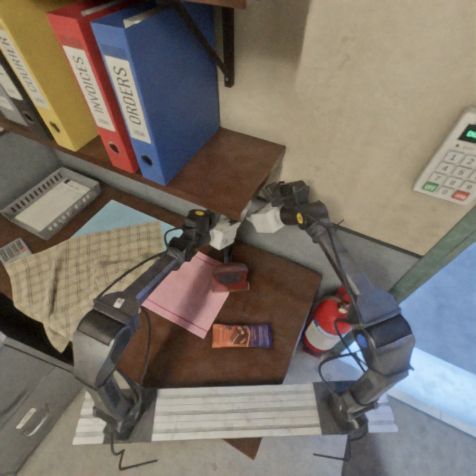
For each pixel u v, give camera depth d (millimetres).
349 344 1402
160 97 521
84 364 483
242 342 887
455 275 1887
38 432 1295
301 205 610
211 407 763
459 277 1877
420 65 488
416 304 1760
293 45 560
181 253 670
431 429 1359
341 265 508
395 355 463
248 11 554
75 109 688
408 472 1263
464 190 576
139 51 438
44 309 962
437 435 1345
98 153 724
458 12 424
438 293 1805
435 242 734
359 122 607
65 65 630
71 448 1326
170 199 1221
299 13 517
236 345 886
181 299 1004
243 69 645
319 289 1172
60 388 1317
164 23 465
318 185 785
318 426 740
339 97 589
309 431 728
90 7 504
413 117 550
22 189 1359
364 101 572
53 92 626
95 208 1284
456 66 468
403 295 940
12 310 1555
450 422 1381
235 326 917
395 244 804
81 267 1086
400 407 1414
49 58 595
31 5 537
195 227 710
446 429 1359
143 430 727
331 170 729
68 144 722
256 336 898
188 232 723
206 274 1066
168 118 566
